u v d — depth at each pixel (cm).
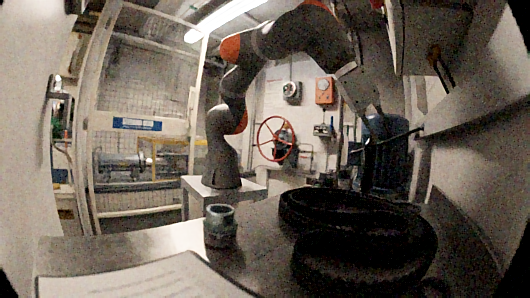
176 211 146.4
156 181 132.8
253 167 247.2
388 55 132.4
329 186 75.5
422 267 9.8
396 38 23.0
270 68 225.8
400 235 18.0
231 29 193.6
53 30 13.0
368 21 134.9
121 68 205.4
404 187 52.9
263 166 226.1
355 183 64.6
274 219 32.9
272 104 221.2
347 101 38.3
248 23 179.3
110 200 104.4
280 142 180.7
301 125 193.7
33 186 12.3
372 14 122.0
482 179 9.5
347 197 41.4
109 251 14.2
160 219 133.9
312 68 186.0
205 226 22.0
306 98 190.6
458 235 11.4
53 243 8.9
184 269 15.5
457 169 19.8
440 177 30.0
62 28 16.9
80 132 82.0
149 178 159.8
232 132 98.5
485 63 5.4
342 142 75.1
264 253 21.4
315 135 167.3
